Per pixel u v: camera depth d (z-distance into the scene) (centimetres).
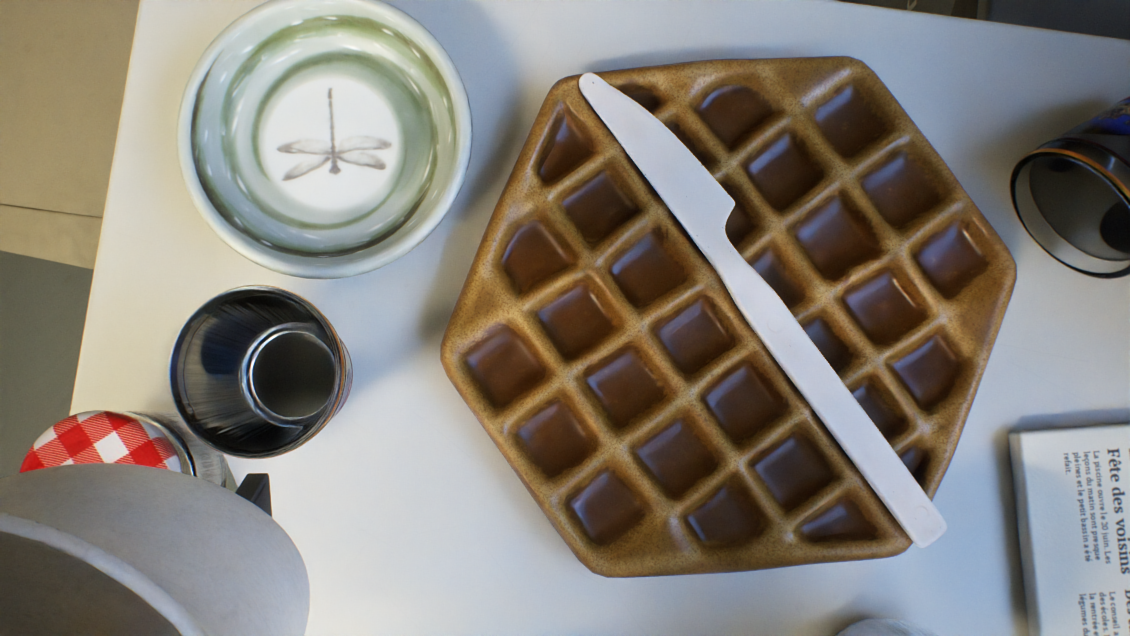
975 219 33.2
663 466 33.1
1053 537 33.3
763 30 35.4
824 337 33.4
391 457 34.3
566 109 33.5
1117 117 31.7
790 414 32.7
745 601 34.0
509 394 33.2
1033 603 33.4
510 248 33.6
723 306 33.0
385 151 34.1
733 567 32.4
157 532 15.5
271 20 33.2
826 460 32.8
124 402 34.3
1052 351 34.7
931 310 33.0
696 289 33.0
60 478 16.7
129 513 15.7
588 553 32.4
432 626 33.9
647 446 33.1
